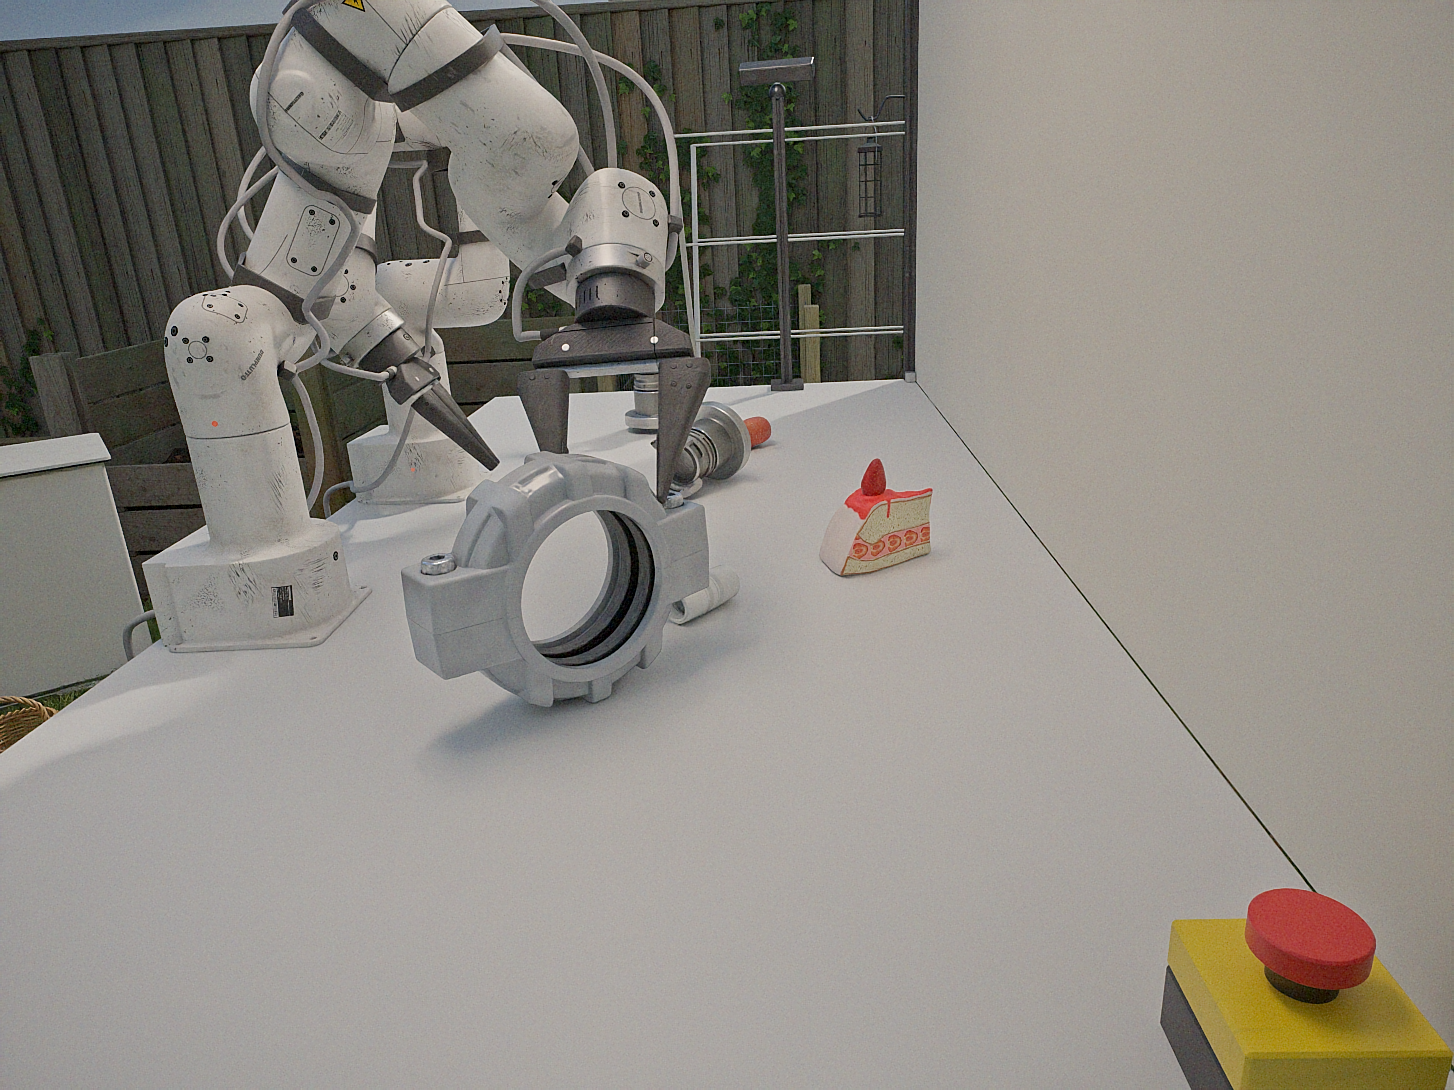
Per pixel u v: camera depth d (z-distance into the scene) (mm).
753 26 3338
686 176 3518
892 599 858
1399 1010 347
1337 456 452
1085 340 815
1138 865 510
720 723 670
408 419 1155
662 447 720
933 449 1346
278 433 818
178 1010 448
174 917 509
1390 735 419
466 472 1245
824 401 1697
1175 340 631
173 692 757
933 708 674
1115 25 719
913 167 1718
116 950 488
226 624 821
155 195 3608
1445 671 383
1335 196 446
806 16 3328
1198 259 592
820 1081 395
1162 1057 398
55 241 3681
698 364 738
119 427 3323
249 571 807
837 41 3349
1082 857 518
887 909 488
